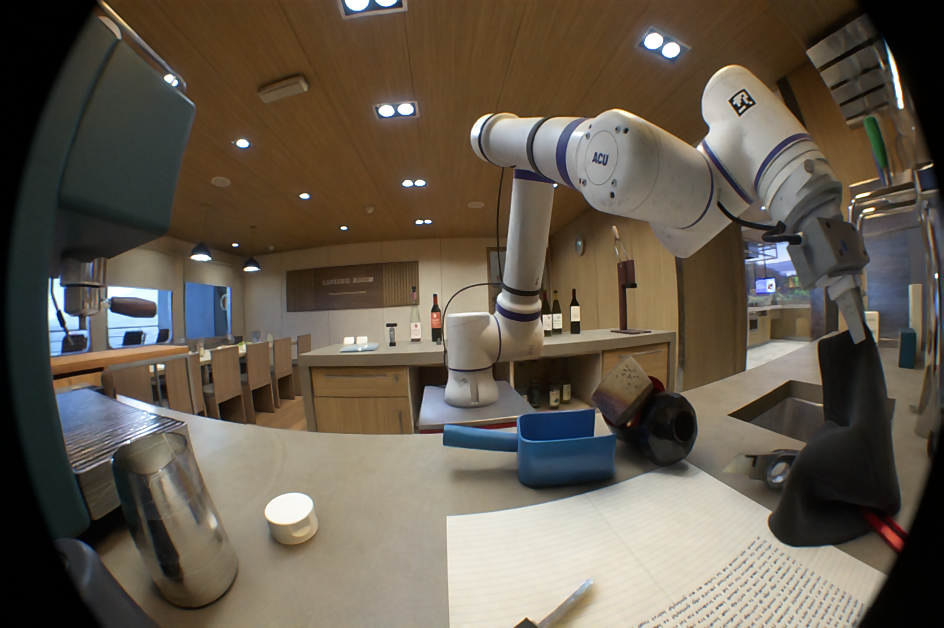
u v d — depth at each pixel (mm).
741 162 185
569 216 4191
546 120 362
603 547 166
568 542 180
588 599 121
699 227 258
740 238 2380
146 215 131
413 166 2500
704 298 2244
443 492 267
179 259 2809
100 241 98
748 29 534
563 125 309
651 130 187
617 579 131
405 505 241
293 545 158
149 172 123
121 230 108
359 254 5115
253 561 124
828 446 83
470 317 880
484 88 1499
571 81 1387
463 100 1613
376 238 4958
